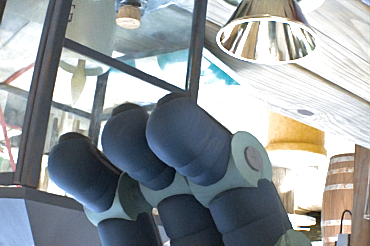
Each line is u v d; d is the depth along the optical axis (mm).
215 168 89
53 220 287
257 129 3664
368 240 1460
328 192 4084
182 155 87
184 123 86
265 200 90
